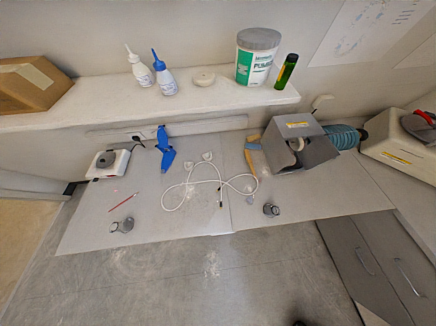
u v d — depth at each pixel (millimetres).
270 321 956
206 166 780
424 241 547
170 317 983
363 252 814
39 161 1013
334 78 635
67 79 430
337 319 950
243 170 757
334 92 721
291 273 1096
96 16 353
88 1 328
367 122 875
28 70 339
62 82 415
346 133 628
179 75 461
